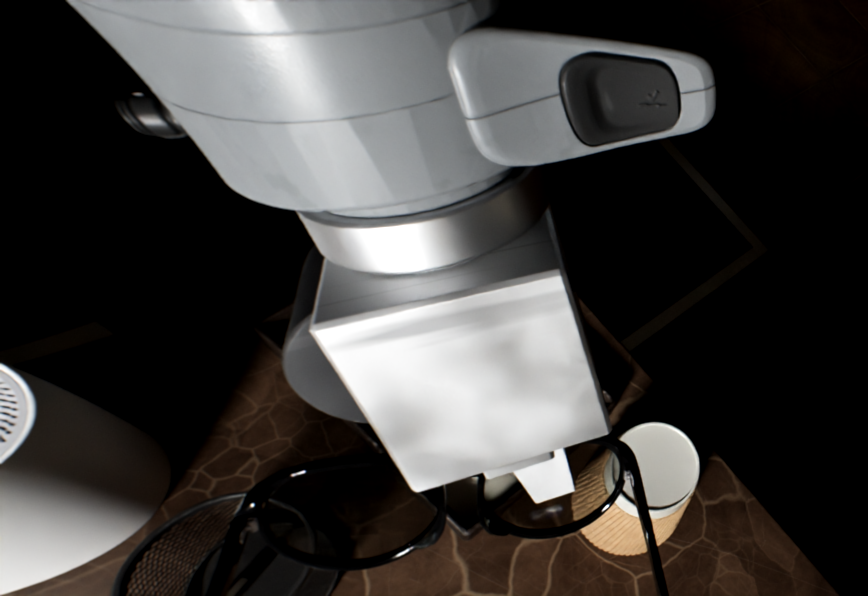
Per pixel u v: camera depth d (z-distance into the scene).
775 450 1.584
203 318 0.564
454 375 0.198
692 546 0.631
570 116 0.177
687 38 0.192
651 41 0.180
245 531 0.247
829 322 1.794
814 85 2.146
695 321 1.645
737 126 1.955
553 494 0.302
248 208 1.380
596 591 0.586
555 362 0.208
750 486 1.525
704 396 1.573
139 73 0.157
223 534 0.496
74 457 0.420
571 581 0.582
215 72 0.145
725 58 2.047
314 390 0.211
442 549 0.557
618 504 0.526
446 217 0.183
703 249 1.740
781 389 1.657
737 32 2.111
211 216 1.351
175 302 1.272
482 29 0.157
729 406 1.586
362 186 0.162
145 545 0.423
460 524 0.543
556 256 0.195
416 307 0.181
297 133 0.152
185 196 1.350
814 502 1.568
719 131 1.922
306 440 0.554
